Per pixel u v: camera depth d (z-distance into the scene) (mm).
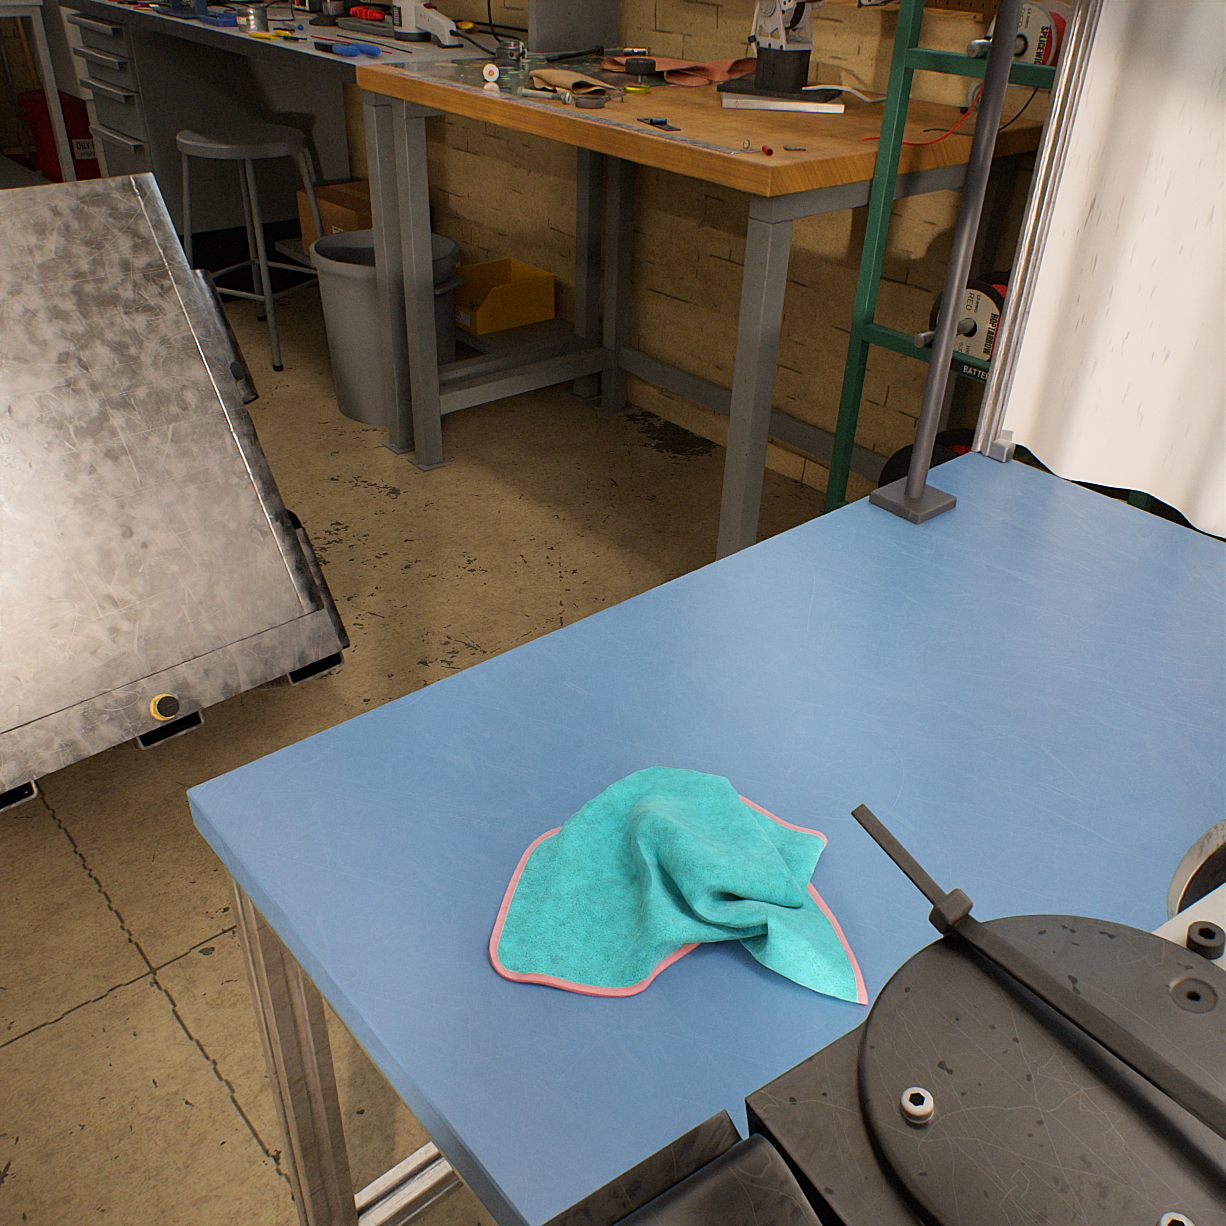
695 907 603
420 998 578
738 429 1886
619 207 2816
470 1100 530
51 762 1369
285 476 2702
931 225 2267
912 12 1554
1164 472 1098
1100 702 819
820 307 2551
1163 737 787
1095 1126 154
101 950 1491
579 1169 503
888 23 2193
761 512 2638
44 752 1365
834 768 745
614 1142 515
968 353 1795
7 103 5365
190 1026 1398
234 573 1530
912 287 2349
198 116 3471
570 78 2045
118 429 1460
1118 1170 148
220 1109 1305
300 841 669
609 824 685
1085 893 658
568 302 3244
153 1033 1387
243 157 3022
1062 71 992
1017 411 1196
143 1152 1257
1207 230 992
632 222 2865
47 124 4529
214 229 3652
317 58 2411
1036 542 1024
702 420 2976
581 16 2633
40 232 1428
